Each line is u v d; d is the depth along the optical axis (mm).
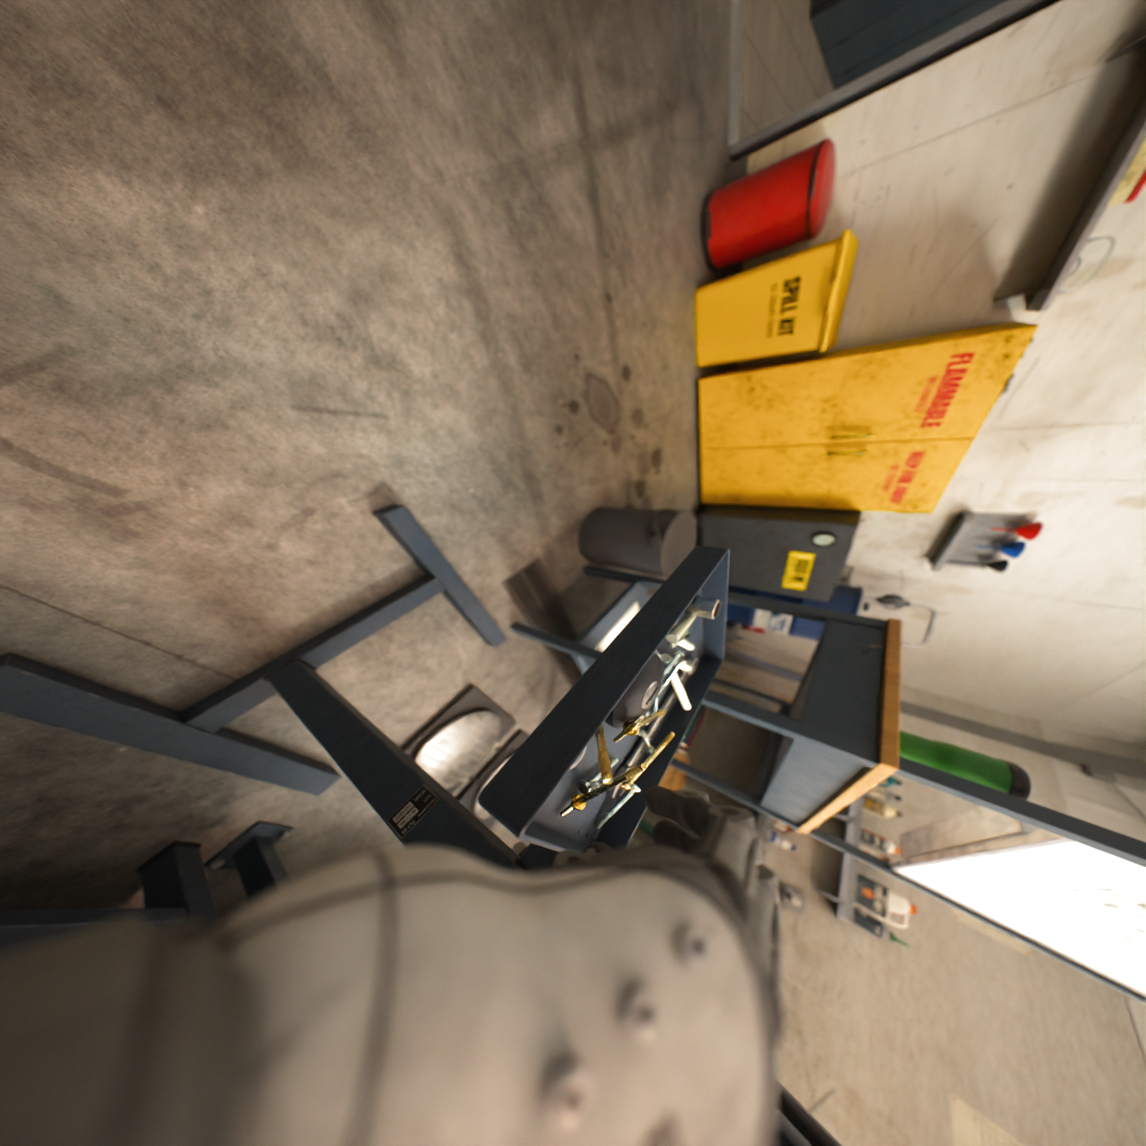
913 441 1413
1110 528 1605
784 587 2145
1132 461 1425
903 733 647
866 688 698
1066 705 2359
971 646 2397
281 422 541
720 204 1303
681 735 416
